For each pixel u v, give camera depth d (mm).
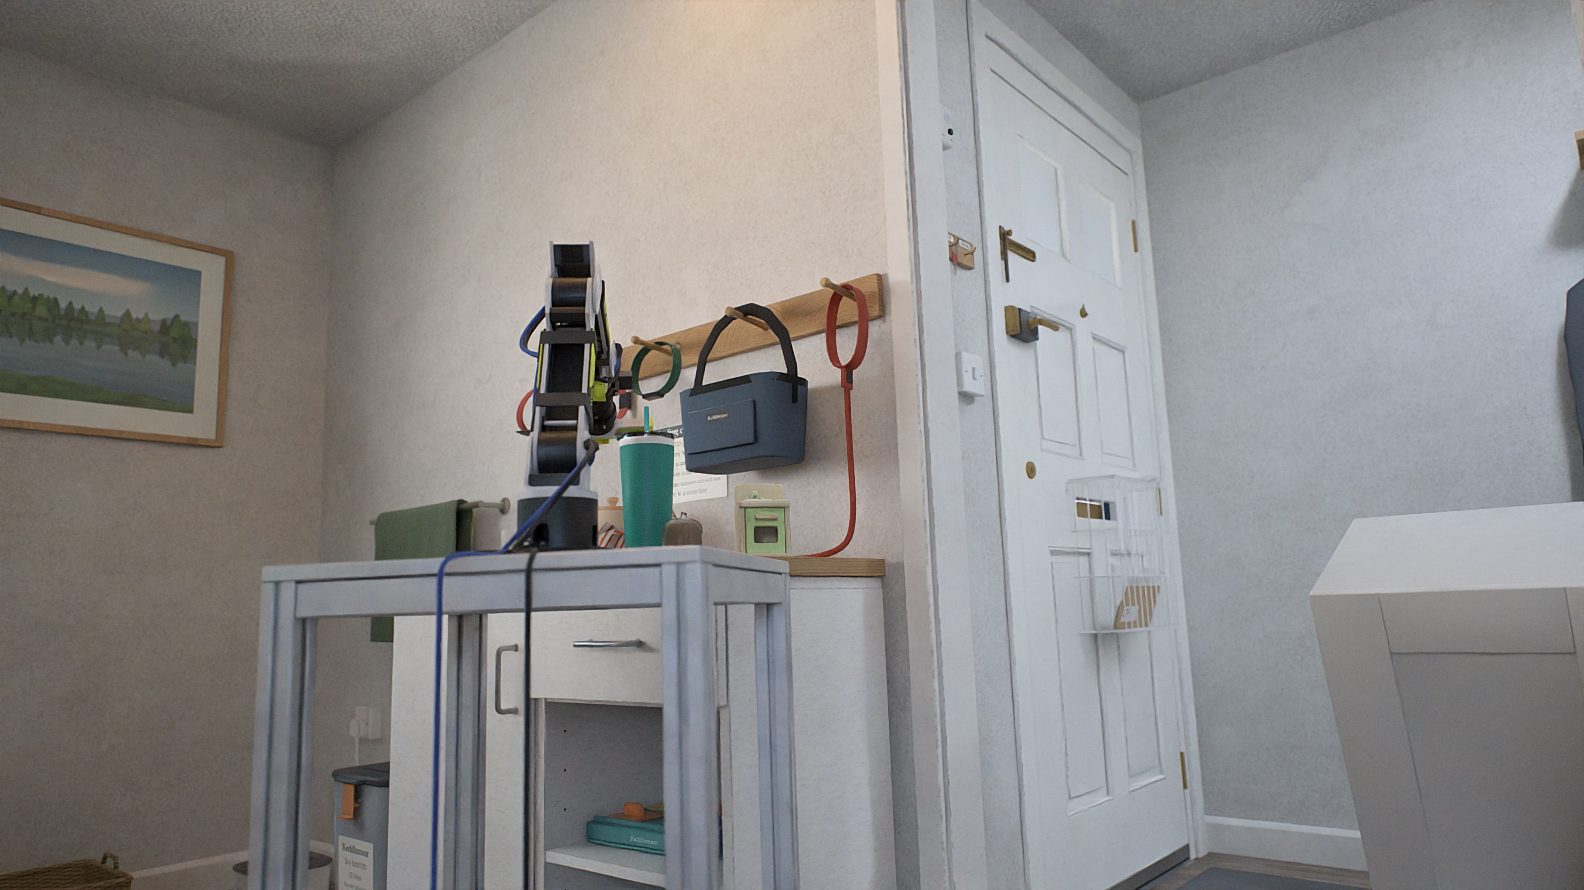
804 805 1493
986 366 2222
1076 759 2331
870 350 1804
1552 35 2519
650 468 1586
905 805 1665
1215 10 2710
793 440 1788
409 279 2924
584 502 1168
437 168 2881
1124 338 2877
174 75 2846
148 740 2718
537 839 1649
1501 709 1311
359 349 3085
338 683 2966
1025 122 2548
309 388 3173
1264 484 2857
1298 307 2844
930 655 1643
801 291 1926
